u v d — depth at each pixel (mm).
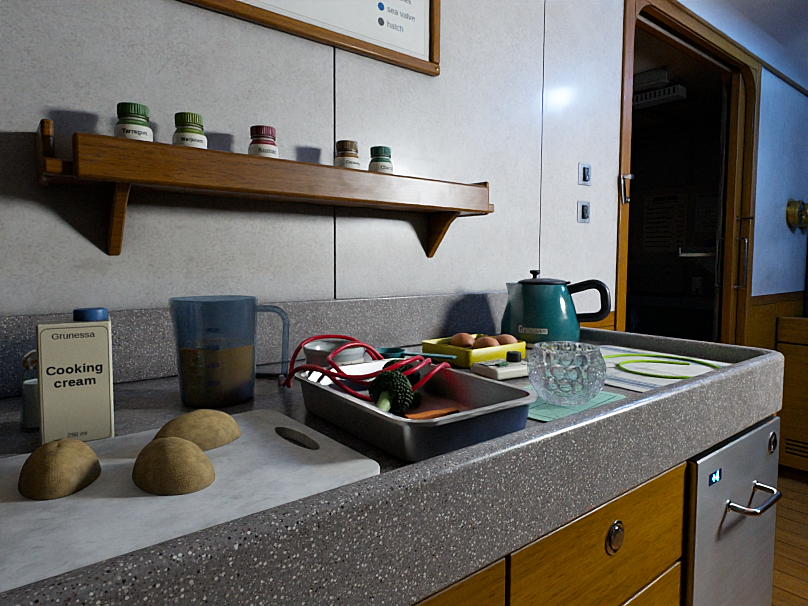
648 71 2582
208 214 853
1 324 679
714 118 3365
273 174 792
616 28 1583
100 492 390
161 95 799
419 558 384
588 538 556
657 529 656
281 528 313
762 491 829
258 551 304
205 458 411
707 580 734
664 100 2706
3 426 574
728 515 772
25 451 501
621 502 596
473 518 418
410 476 380
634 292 3438
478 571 450
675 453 643
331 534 335
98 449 477
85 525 342
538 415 619
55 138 718
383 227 1076
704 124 3413
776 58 2382
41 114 707
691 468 701
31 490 380
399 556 372
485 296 1257
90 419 516
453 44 1171
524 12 1316
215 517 353
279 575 313
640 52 2361
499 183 1291
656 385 775
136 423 587
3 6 676
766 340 2560
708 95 2969
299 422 594
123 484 404
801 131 2731
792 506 2347
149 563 270
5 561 301
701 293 3168
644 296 3119
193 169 719
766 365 833
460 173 1206
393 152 1082
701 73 2621
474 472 416
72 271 739
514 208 1331
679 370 885
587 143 1519
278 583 313
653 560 653
